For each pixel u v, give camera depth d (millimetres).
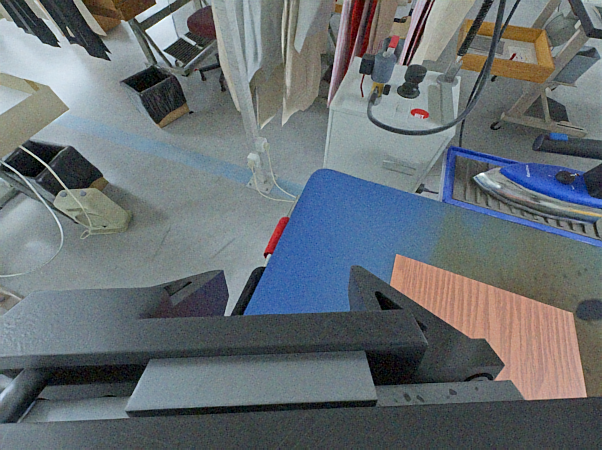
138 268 1410
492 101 2193
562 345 401
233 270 1401
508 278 459
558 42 1812
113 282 1369
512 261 475
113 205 1443
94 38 1712
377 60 505
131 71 2478
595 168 482
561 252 479
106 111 2150
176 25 3004
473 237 500
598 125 2021
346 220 525
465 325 417
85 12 1580
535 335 408
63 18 1663
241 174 1770
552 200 493
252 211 1606
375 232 510
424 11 901
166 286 79
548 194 492
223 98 2238
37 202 1653
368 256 483
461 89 2289
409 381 51
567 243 486
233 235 1516
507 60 1457
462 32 1689
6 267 1418
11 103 810
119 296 54
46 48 2729
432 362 65
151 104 1846
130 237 1513
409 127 566
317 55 1400
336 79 1117
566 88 2289
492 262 475
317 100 2158
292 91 1318
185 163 1828
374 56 520
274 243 592
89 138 1973
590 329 414
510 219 525
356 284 94
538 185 491
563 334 409
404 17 1479
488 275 462
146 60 2481
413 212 529
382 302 89
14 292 1217
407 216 526
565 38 1783
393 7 1077
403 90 605
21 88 829
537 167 513
